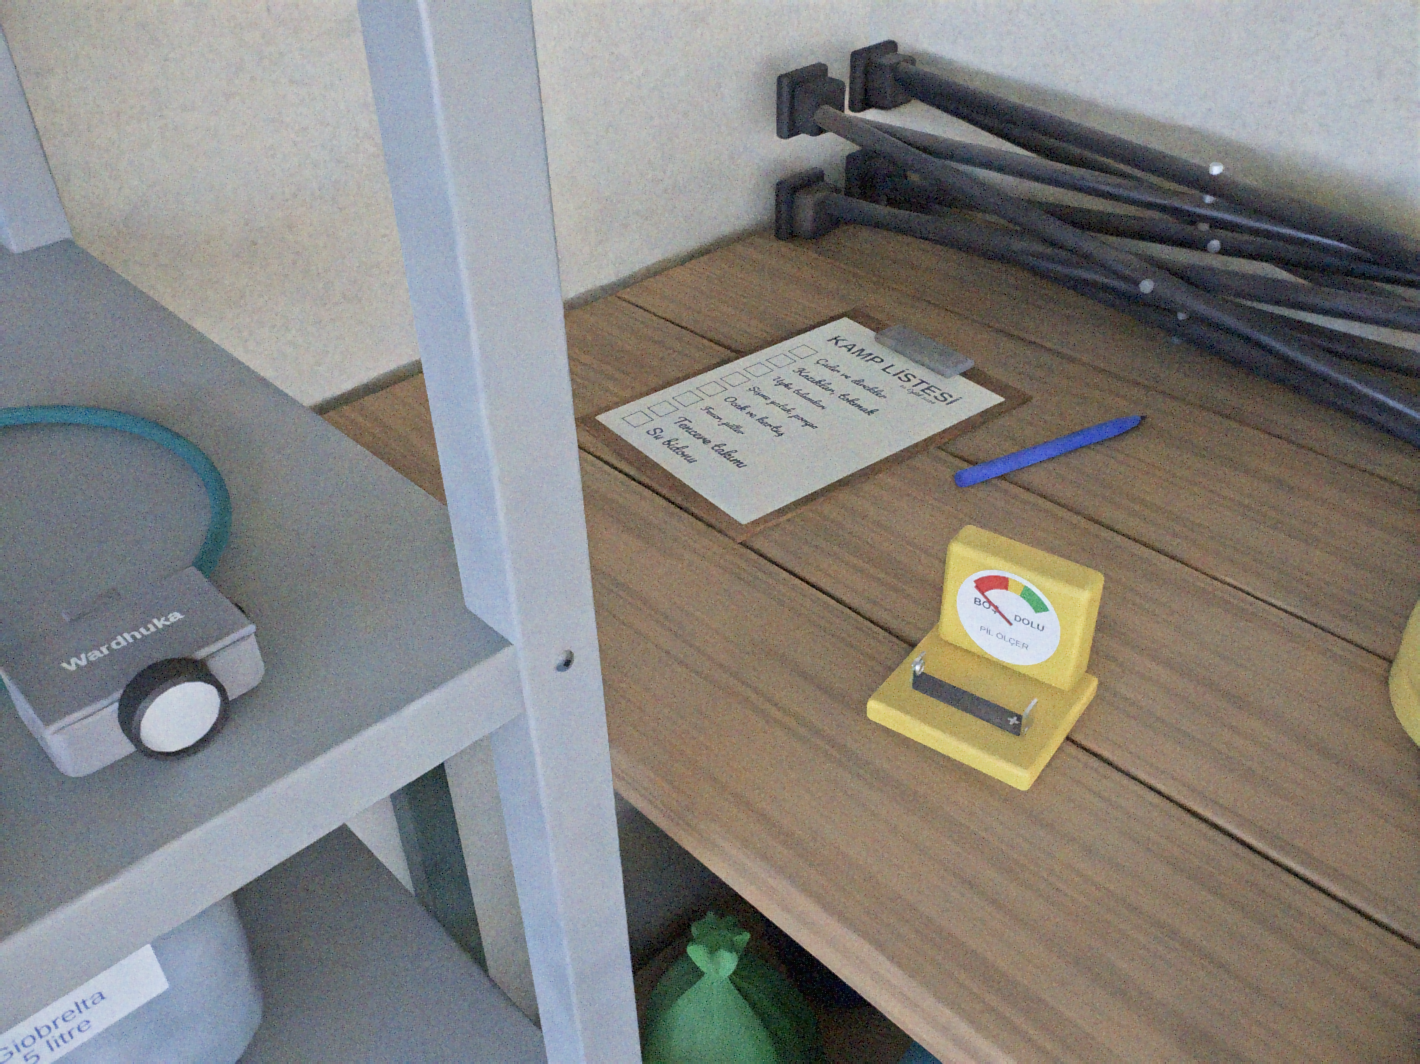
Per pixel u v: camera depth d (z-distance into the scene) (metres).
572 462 0.368
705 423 0.787
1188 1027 0.454
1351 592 0.646
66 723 0.335
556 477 0.366
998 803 0.540
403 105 0.300
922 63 1.030
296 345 0.807
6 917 0.311
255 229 0.756
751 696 0.597
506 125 0.304
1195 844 0.520
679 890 1.427
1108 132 0.935
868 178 1.035
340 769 0.357
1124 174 0.893
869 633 0.630
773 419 0.789
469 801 1.111
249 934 0.688
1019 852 0.519
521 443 0.351
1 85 0.601
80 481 0.467
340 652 0.387
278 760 0.351
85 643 0.359
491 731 0.433
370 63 0.303
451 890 1.024
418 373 0.882
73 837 0.331
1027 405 0.802
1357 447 0.753
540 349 0.341
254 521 0.444
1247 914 0.492
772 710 0.589
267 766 0.349
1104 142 0.846
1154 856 0.515
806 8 0.994
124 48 0.665
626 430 0.783
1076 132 0.862
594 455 0.773
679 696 0.598
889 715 0.571
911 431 0.773
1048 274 0.896
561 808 0.434
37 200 0.633
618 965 0.504
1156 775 0.550
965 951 0.482
